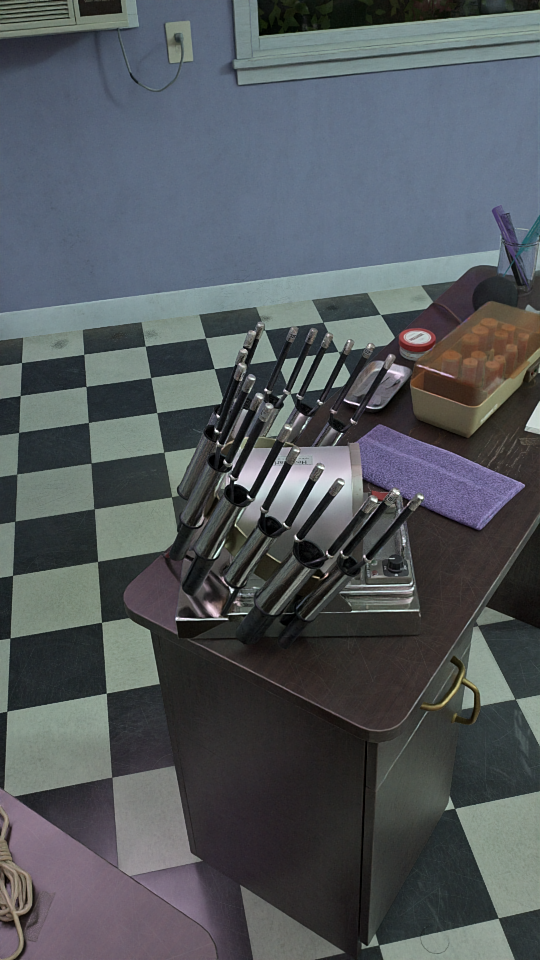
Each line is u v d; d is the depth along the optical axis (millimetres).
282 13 4787
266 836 1599
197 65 3115
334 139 3363
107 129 3185
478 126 3440
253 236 3532
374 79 3259
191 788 1670
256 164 3363
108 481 2829
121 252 3467
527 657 2208
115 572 2505
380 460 1607
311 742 1337
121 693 2174
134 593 1387
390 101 3318
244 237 3527
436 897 1752
